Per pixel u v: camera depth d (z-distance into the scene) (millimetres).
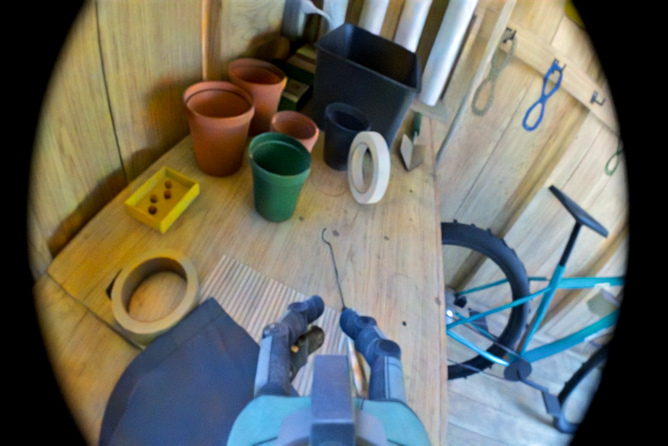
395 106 578
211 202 435
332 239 456
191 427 242
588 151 1032
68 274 295
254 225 430
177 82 512
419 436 103
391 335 373
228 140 431
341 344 341
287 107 659
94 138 366
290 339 178
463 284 1611
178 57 490
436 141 1240
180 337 284
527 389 1399
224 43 546
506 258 902
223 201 443
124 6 337
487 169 1233
